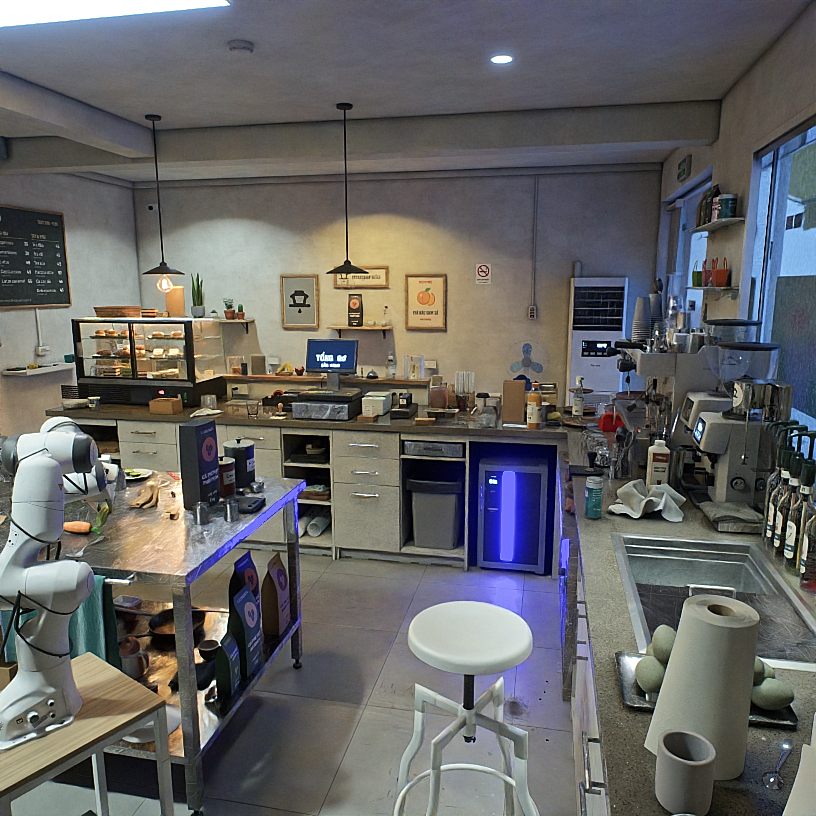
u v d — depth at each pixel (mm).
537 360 6555
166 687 2482
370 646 3208
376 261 6706
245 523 2378
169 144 4702
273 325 7060
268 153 4567
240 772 2381
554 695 2823
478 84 3639
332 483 4114
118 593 3763
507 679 2938
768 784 1102
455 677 2954
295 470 4380
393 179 6523
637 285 6237
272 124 4525
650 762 1159
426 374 6813
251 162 4736
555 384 4418
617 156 5701
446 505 4032
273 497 2668
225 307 7011
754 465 2376
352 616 3498
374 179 6528
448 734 1754
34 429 5868
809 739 1216
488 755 2465
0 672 2343
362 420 4044
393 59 3232
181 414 4274
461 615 1895
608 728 1247
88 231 6457
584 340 6124
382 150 4406
